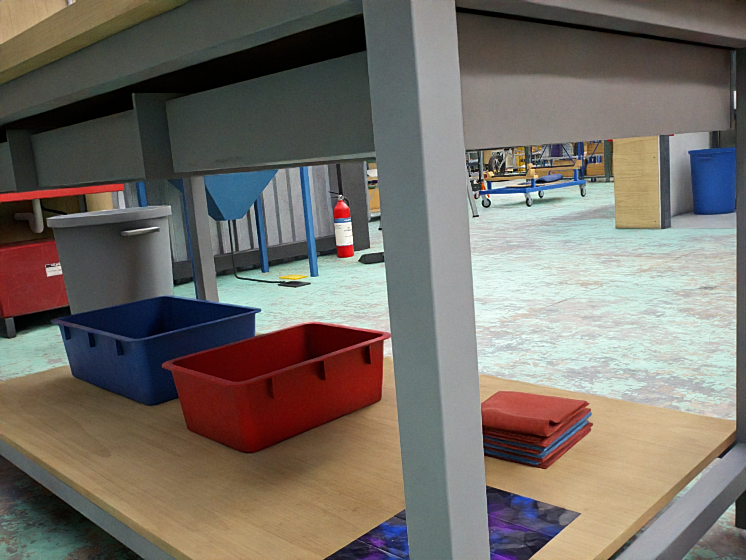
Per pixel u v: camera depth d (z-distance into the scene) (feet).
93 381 5.789
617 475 3.458
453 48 1.737
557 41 2.397
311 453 4.055
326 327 5.228
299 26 2.042
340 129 2.446
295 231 17.854
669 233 16.922
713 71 3.374
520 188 28.767
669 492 3.269
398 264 1.807
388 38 1.693
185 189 7.495
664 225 17.793
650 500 3.189
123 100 4.844
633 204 18.262
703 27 2.846
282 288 13.839
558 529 3.014
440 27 1.699
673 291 10.524
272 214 17.412
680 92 3.121
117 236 7.620
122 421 4.879
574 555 2.813
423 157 1.687
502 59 2.185
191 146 3.149
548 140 2.394
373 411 4.654
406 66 1.669
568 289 11.346
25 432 4.820
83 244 7.590
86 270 7.656
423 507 1.906
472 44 2.077
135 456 4.232
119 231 7.622
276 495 3.565
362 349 4.626
